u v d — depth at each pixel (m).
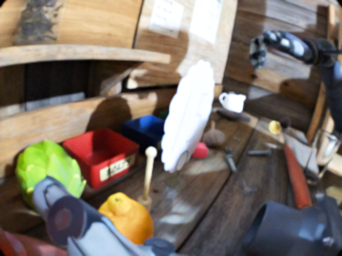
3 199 0.182
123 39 0.392
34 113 0.263
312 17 0.748
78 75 0.433
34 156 0.177
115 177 0.319
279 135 0.787
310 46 0.282
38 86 0.341
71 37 0.278
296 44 0.262
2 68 0.238
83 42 0.307
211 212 0.290
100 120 0.419
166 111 0.605
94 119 0.401
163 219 0.260
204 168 0.419
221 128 0.703
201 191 0.340
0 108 0.264
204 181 0.372
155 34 0.477
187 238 0.239
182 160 0.336
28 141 0.265
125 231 0.165
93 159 0.362
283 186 0.390
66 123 0.336
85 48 0.207
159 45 0.512
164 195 0.313
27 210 0.192
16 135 0.239
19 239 0.094
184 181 0.358
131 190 0.307
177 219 0.265
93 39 0.323
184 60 0.666
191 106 0.287
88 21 0.292
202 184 0.361
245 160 0.491
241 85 1.145
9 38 0.170
